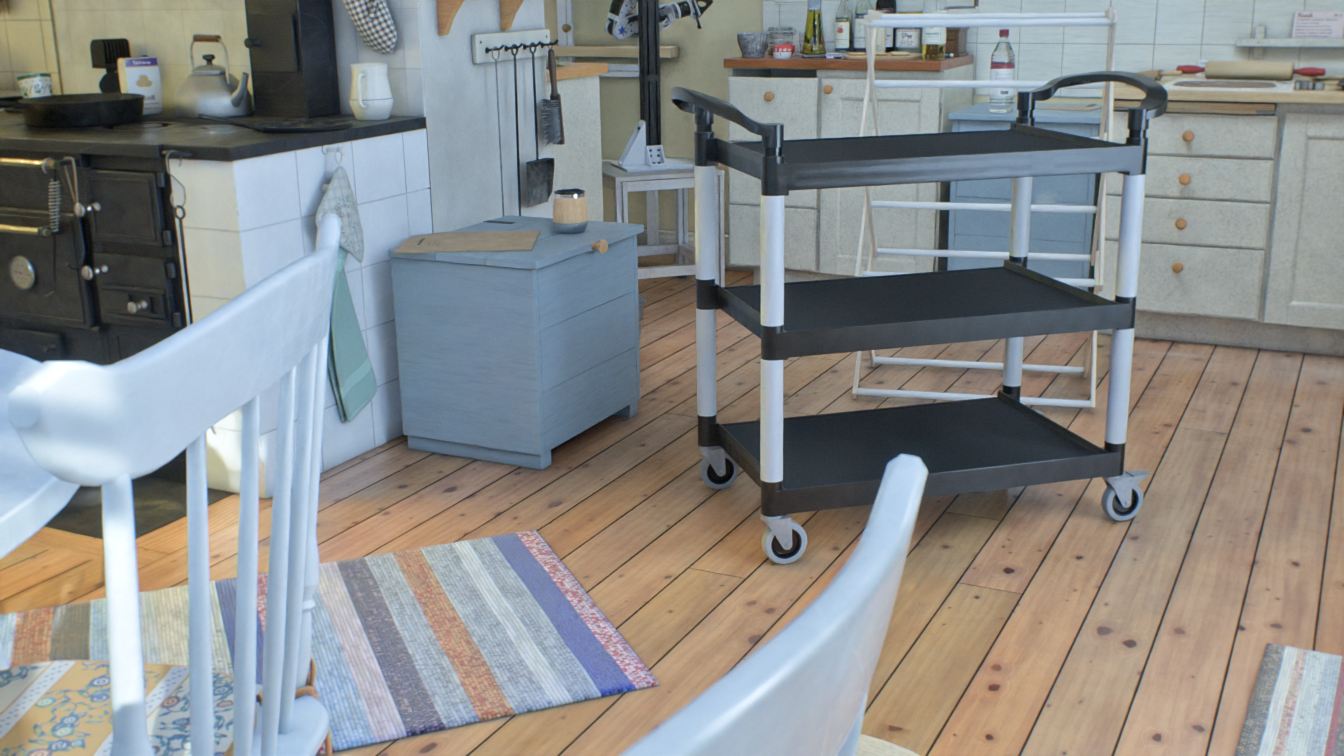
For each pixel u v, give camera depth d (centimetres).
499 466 344.5
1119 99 434.6
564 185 439.4
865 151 293.5
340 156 335.3
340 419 345.8
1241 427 364.7
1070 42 488.9
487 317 336.0
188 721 136.1
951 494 289.7
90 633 258.0
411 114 364.8
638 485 330.1
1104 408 382.2
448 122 372.7
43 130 343.4
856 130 490.7
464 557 289.2
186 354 99.3
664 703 231.2
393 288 346.5
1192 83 436.0
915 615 261.3
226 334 104.0
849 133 492.1
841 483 288.1
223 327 103.3
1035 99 321.3
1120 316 289.5
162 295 319.9
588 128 448.9
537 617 261.6
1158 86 286.1
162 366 96.9
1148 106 281.1
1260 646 247.3
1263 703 227.0
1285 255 421.0
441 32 363.9
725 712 45.5
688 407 389.0
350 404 344.3
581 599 268.8
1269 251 424.7
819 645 51.6
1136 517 306.2
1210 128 421.5
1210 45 469.3
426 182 366.8
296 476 132.0
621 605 267.4
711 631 256.2
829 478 291.1
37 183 332.7
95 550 297.3
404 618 262.0
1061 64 492.1
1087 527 301.1
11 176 336.0
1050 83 321.7
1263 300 428.9
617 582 277.6
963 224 472.1
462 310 338.8
